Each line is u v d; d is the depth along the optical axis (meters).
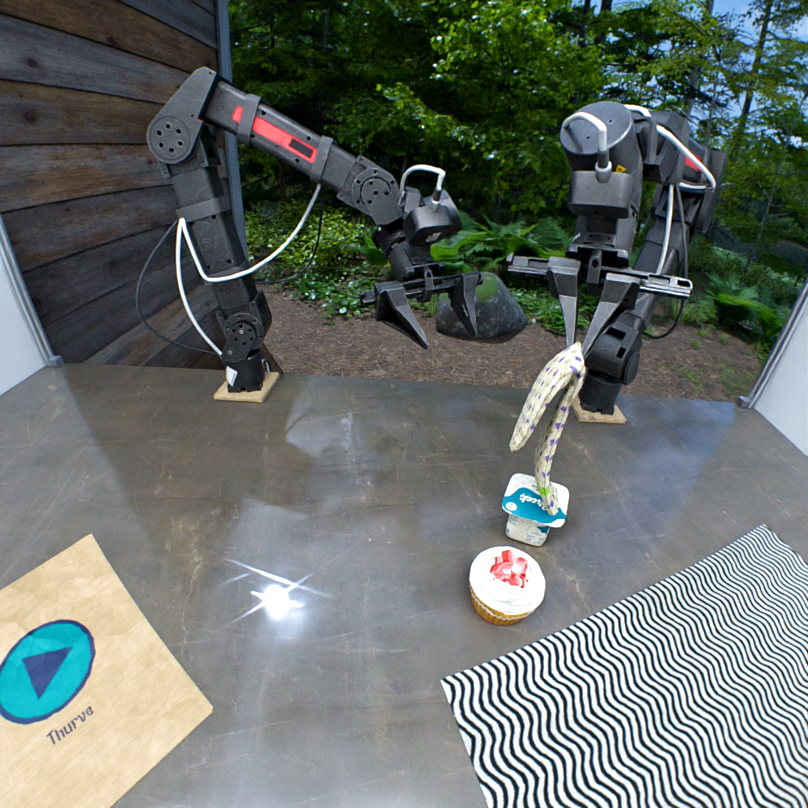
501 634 0.301
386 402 0.592
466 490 0.446
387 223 0.464
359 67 5.483
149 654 0.254
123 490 0.396
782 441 0.565
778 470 0.498
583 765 0.213
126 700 0.222
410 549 0.372
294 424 0.530
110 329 1.157
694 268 5.969
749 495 0.451
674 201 0.490
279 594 0.318
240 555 0.347
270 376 0.620
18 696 0.204
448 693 0.257
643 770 0.207
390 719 0.240
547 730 0.235
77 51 0.795
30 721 0.193
